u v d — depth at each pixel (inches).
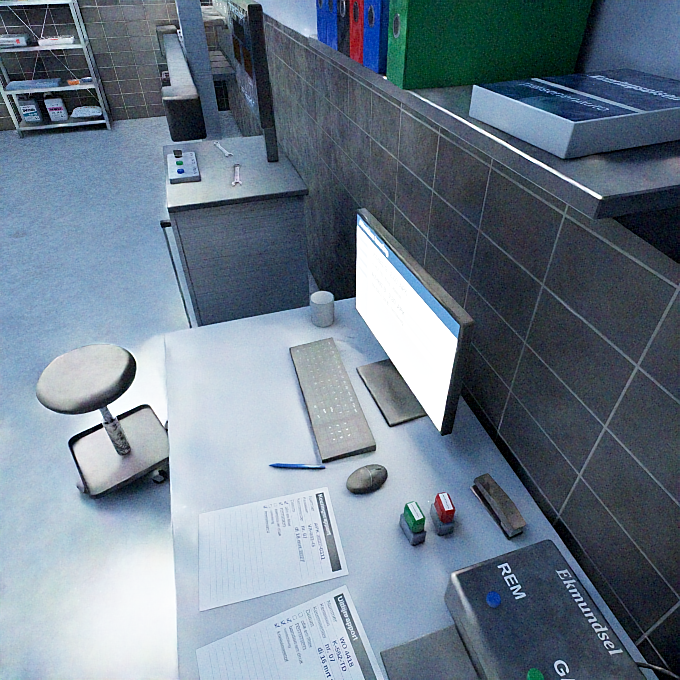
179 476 45.33
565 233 33.83
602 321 32.16
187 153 83.87
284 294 85.49
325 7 38.29
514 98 20.40
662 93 20.82
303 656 33.75
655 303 27.94
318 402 51.60
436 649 33.63
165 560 68.47
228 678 32.78
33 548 70.02
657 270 27.38
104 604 63.97
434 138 49.10
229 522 41.62
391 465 46.06
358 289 55.62
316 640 34.52
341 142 79.35
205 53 134.53
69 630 61.58
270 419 50.65
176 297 119.52
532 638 30.68
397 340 47.82
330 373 54.80
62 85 215.25
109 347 71.53
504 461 46.29
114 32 219.37
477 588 33.08
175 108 94.23
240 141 91.78
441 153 48.34
